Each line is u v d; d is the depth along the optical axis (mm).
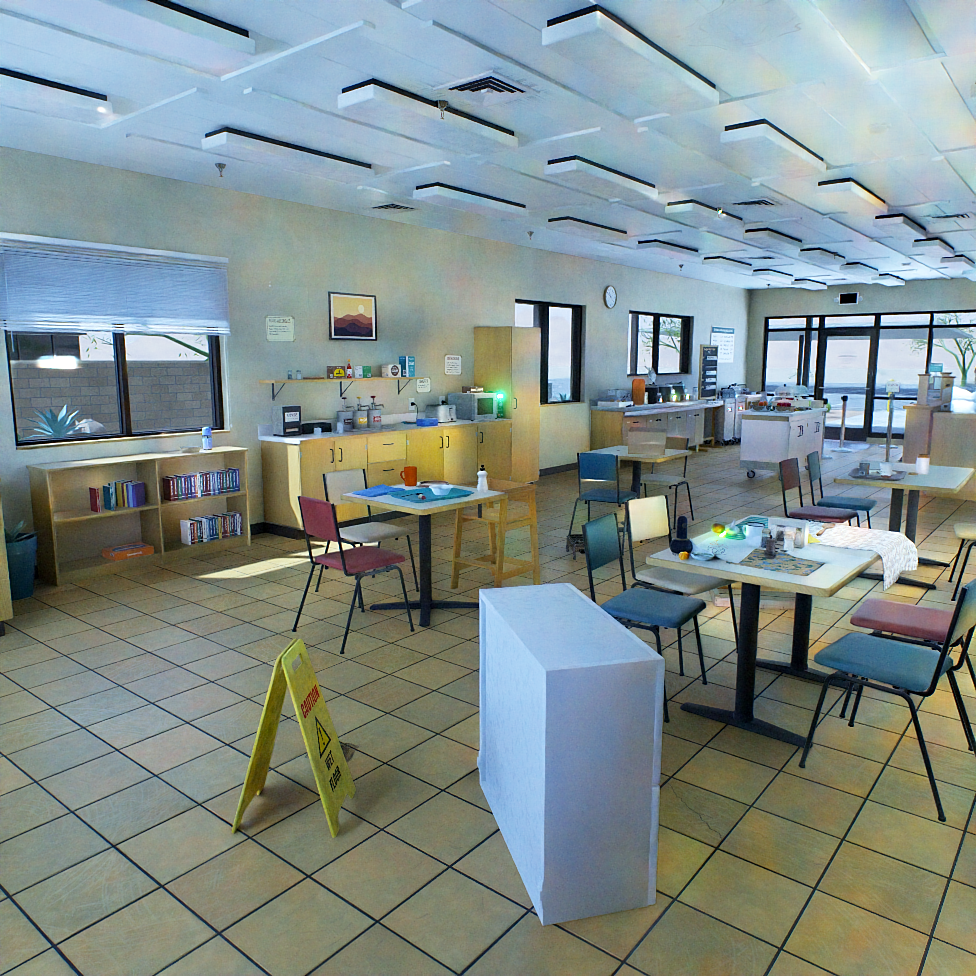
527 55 3627
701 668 3785
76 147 5207
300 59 3677
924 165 5684
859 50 3570
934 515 7897
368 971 2013
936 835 2588
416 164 5659
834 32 3329
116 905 2256
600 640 2273
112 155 5411
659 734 2168
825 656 2979
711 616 4793
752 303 15780
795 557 3261
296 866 2432
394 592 5285
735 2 3089
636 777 2173
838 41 3417
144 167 5748
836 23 3282
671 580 3997
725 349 15001
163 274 6098
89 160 5545
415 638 4415
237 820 2588
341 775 2753
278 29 3342
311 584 5474
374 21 3263
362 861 2454
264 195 6729
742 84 4009
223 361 6651
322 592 5286
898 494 5402
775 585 2935
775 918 2204
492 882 2355
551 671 2056
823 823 2655
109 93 4154
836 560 3222
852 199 6399
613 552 3810
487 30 3351
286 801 2787
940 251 9485
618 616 3523
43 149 5254
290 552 6380
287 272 7026
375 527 5263
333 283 7446
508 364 8856
